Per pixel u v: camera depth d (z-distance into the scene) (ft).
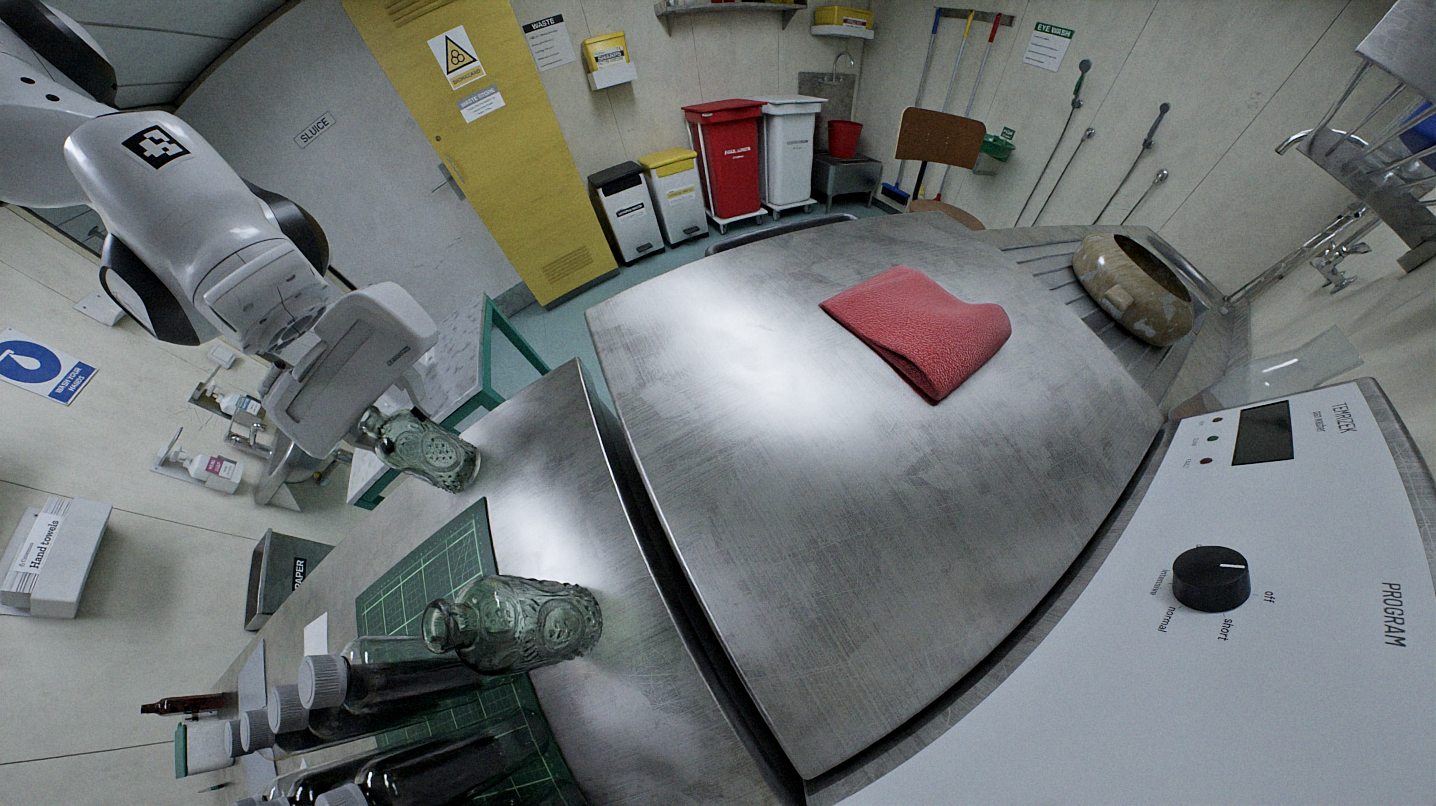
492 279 4.735
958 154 2.514
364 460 1.285
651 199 5.234
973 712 0.436
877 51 3.287
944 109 3.324
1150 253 1.019
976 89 2.627
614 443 1.074
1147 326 0.961
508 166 2.738
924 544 0.617
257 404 1.194
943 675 0.523
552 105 2.801
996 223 4.403
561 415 0.929
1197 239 1.586
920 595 0.582
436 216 3.031
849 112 4.909
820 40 3.154
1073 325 0.869
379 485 1.312
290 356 2.803
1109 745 0.222
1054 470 0.659
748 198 5.473
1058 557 0.583
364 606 0.697
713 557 0.628
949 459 0.680
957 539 0.616
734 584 0.608
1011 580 0.576
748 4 2.121
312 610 0.685
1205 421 0.528
